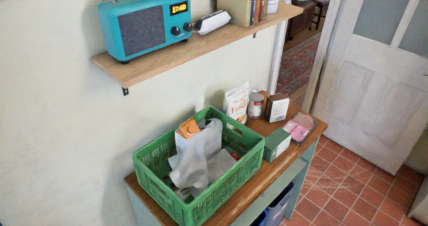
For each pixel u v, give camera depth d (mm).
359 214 1925
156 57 764
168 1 722
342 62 2136
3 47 606
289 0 1359
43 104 727
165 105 1075
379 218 1901
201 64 1120
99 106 858
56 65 707
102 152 950
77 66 749
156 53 783
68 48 710
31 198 828
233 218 927
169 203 879
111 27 651
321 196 2041
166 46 821
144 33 710
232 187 1010
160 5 707
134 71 700
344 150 2425
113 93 874
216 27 912
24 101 689
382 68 1920
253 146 1057
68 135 824
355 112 2229
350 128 2317
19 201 803
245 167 971
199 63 1109
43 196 856
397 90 1910
